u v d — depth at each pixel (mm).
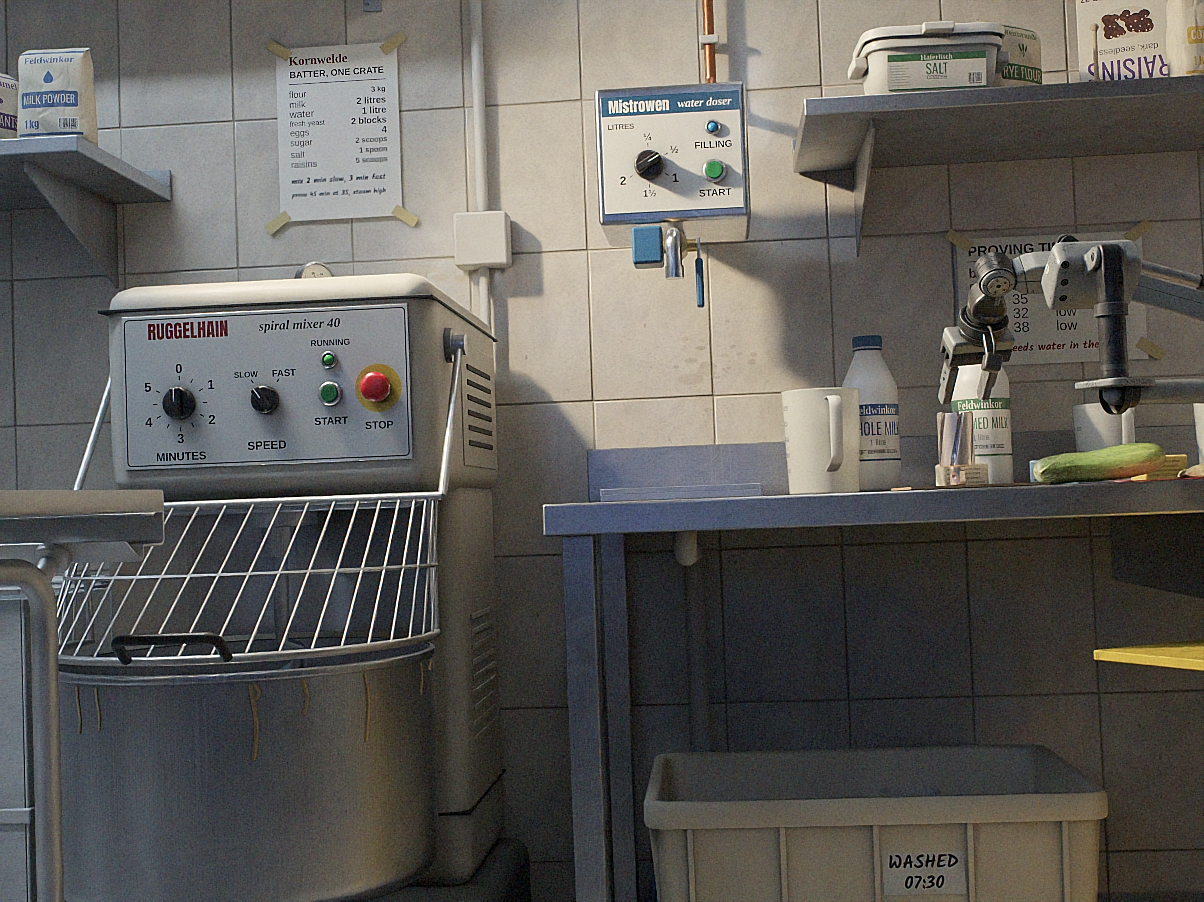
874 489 2239
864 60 2196
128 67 2607
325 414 1942
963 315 1789
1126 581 2260
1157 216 2455
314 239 2570
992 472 2196
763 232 2507
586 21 2544
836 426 2102
